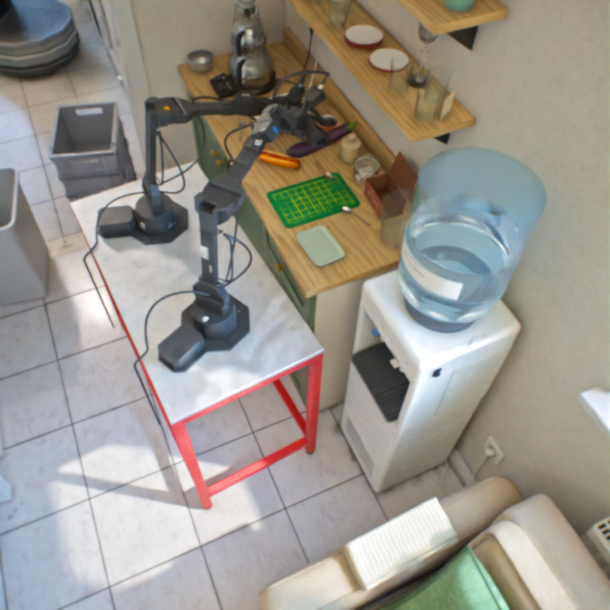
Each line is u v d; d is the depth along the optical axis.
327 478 2.241
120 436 2.334
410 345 1.469
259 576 2.029
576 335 1.415
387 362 1.835
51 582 2.010
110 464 2.265
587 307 1.349
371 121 2.041
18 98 3.693
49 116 3.585
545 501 1.467
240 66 2.106
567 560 1.380
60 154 2.646
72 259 2.892
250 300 1.785
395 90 1.567
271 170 1.994
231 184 1.458
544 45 1.215
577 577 1.358
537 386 1.635
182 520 2.140
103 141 3.054
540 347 1.563
